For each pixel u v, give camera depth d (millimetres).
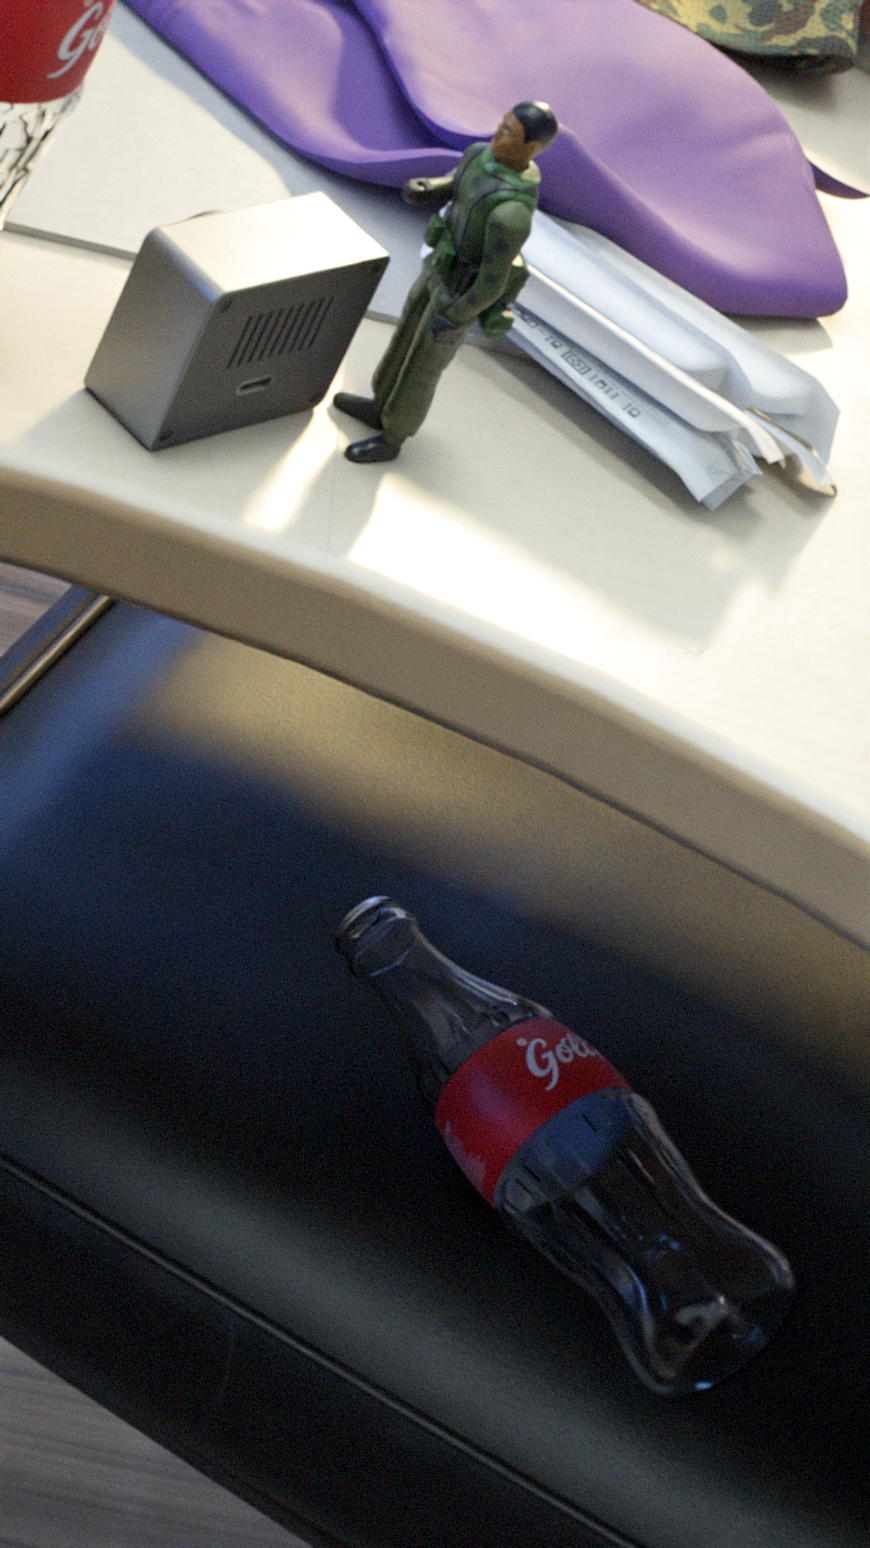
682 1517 1097
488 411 926
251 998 1161
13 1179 1105
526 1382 1107
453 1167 1139
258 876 1202
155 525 853
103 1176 1113
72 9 788
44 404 861
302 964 1179
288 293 855
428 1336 1108
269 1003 1162
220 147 963
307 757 1256
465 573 875
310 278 857
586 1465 1100
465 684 868
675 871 1298
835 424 943
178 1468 1648
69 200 920
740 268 992
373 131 982
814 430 954
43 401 862
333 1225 1117
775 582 920
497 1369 1108
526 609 874
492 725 873
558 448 926
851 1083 1243
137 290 851
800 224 1017
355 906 1208
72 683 1257
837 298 1012
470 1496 1090
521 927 1231
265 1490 1119
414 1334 1107
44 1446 1629
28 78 794
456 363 936
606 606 886
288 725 1265
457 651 864
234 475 869
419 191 861
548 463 920
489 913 1232
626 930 1254
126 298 853
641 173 1003
